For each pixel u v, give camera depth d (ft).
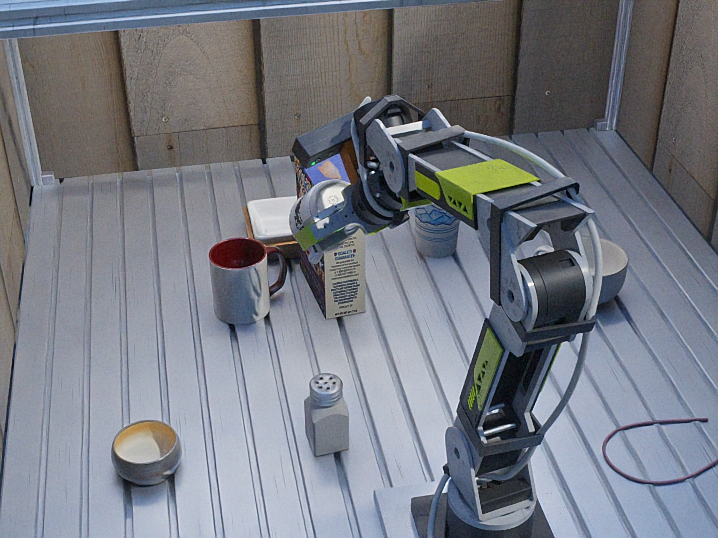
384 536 4.020
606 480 4.283
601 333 5.086
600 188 6.121
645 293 5.363
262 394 4.704
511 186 3.198
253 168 6.326
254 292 5.032
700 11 5.474
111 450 4.259
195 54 5.984
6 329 4.844
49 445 4.448
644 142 6.324
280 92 6.209
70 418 4.581
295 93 6.230
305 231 4.017
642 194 6.072
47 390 4.789
